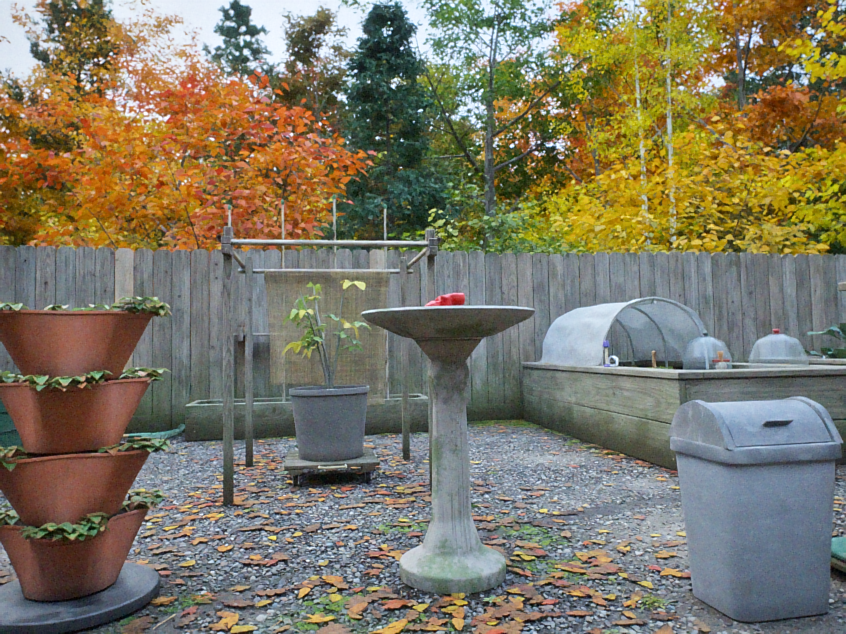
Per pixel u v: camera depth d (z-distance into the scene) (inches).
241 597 65.41
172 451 161.32
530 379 209.78
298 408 121.05
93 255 200.19
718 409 59.97
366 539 85.02
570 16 1075.26
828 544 58.83
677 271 232.09
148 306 64.55
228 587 68.22
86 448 62.20
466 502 70.04
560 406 184.22
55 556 58.15
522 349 221.02
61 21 1390.34
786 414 60.44
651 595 64.33
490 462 139.53
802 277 240.14
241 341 203.71
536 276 223.33
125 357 65.29
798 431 59.33
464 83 823.38
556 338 208.56
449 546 68.12
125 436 189.63
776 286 238.22
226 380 105.69
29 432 61.92
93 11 1416.60
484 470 131.50
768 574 57.42
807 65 507.97
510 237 323.14
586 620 58.46
